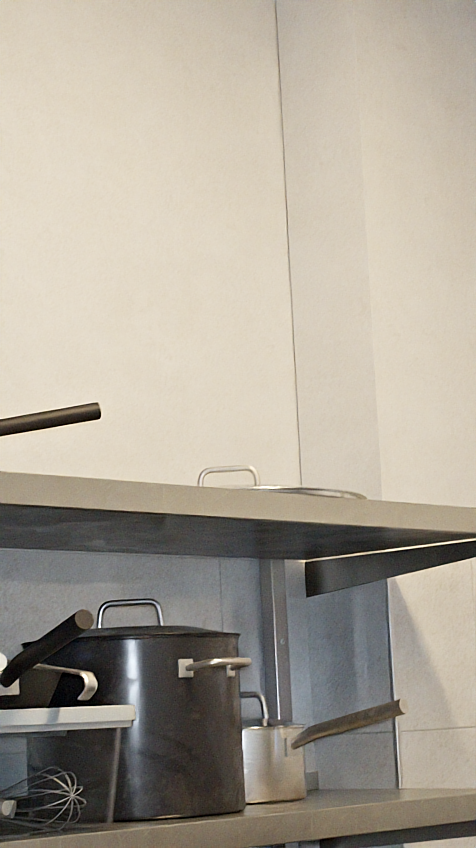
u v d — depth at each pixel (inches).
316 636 121.94
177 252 119.29
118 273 115.20
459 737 120.70
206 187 122.20
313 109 126.41
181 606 114.55
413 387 123.02
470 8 134.60
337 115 124.69
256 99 127.18
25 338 108.93
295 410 125.26
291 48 128.48
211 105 123.76
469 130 132.18
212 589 116.72
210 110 123.62
